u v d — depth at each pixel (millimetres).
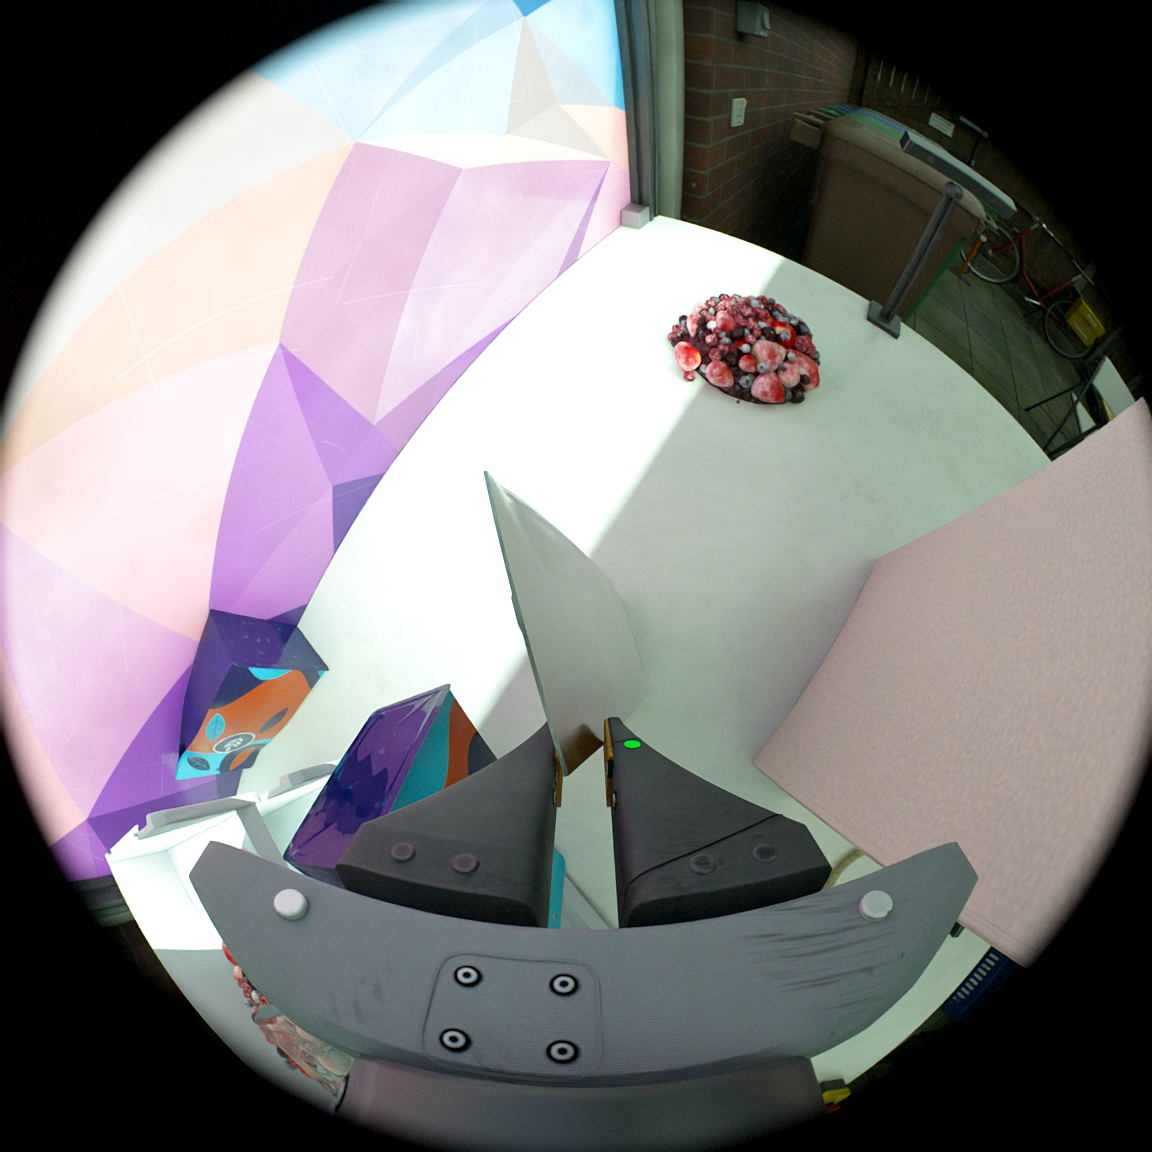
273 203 125
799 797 207
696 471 383
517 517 121
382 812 141
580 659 130
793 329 349
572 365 429
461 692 359
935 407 370
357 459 373
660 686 341
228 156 63
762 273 447
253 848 154
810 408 386
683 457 388
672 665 344
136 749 182
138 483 151
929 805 102
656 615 356
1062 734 50
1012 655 100
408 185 205
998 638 116
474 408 430
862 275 725
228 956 96
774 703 325
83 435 87
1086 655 52
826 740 229
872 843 118
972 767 91
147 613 190
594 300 455
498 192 286
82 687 117
